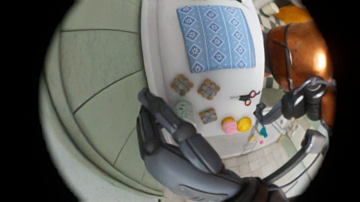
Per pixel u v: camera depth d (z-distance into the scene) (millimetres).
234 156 894
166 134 288
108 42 81
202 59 227
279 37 141
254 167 640
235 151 901
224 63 239
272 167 482
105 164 57
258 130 660
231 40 208
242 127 314
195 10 167
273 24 511
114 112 112
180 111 241
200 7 165
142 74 204
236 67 241
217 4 156
